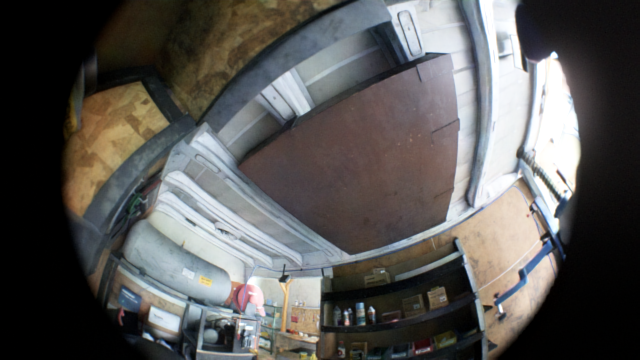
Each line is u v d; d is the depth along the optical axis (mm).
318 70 435
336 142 392
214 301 762
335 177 470
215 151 569
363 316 705
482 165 596
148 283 344
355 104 327
